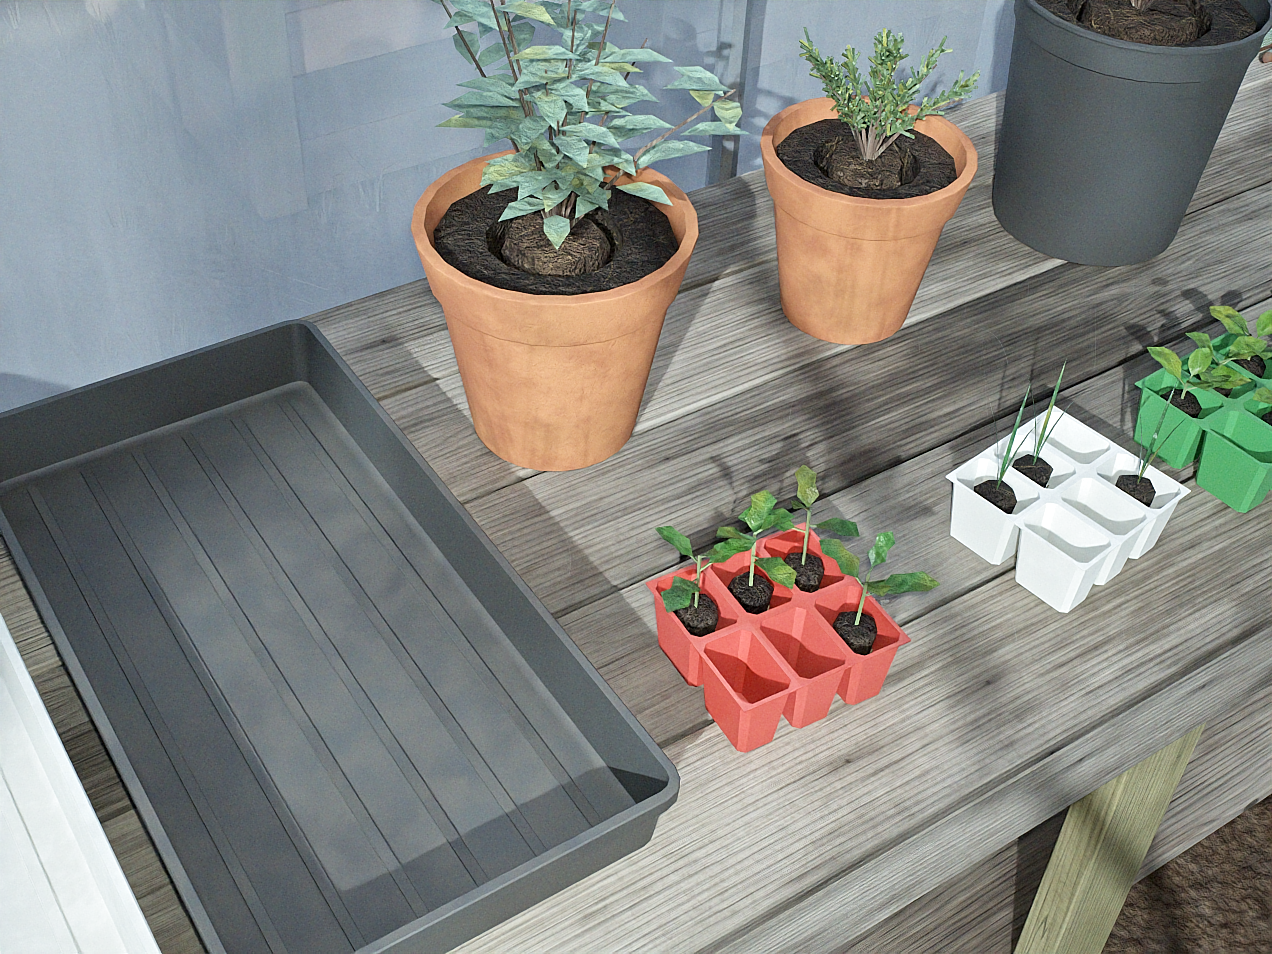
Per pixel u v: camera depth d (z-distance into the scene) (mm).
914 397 1283
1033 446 1161
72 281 2711
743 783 984
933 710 1035
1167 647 1086
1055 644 1084
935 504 1186
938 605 1118
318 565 1106
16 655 958
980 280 1413
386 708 1012
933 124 1305
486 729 1002
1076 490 1133
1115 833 1277
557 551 1132
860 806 975
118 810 956
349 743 989
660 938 900
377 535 1129
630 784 957
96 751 983
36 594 996
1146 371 1321
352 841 935
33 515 1132
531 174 1033
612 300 1048
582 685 976
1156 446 1232
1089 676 1063
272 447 1198
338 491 1164
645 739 928
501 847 936
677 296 1376
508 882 852
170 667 1030
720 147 1628
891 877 1000
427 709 1012
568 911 911
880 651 996
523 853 933
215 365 1202
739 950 931
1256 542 1169
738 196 1504
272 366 1232
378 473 1174
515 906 892
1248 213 1517
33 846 923
